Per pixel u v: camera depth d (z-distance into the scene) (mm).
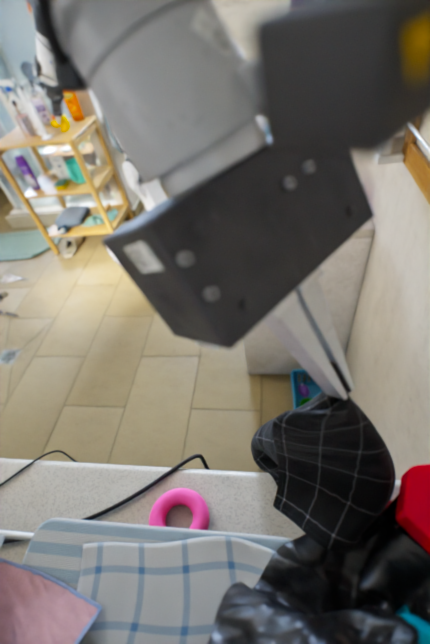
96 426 1549
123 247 175
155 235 146
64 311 2127
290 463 356
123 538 365
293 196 186
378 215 946
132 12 135
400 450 813
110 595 332
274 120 79
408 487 293
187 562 341
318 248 200
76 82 165
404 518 284
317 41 62
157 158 163
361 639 225
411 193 714
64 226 2440
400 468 816
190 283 157
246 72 153
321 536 322
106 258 2465
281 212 182
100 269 2382
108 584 338
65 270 2432
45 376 1790
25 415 1641
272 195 178
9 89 2049
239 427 1453
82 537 371
